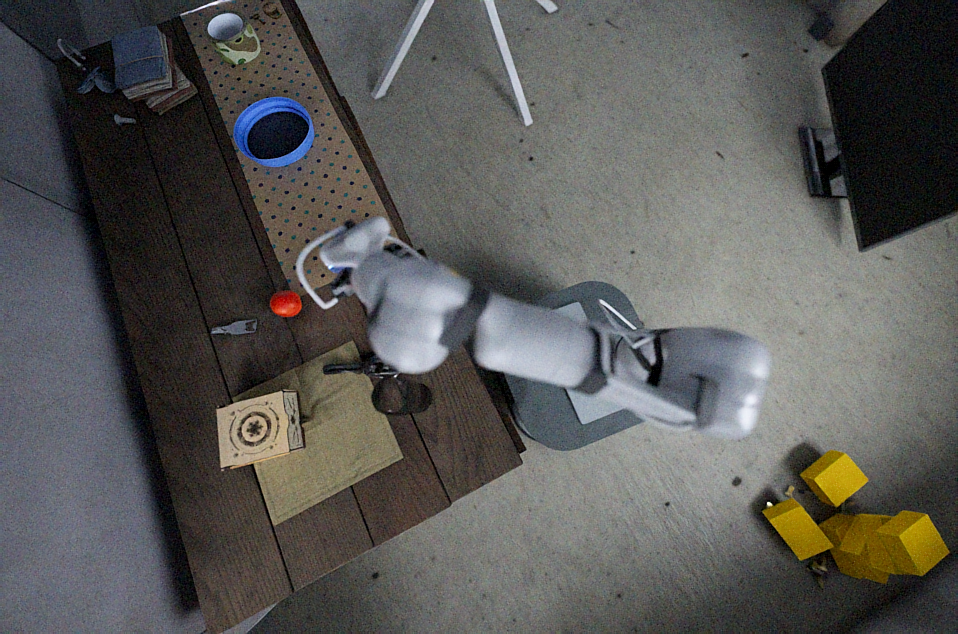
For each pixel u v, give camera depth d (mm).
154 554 644
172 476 666
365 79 1726
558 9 1836
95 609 531
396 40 1788
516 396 1052
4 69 838
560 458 1287
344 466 668
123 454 677
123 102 886
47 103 914
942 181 1167
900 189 1287
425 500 654
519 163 1602
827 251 1487
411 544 1219
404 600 1177
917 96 1255
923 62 1244
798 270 1466
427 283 291
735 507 1244
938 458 1281
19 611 459
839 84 1553
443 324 307
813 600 1172
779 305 1429
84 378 675
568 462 1283
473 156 1613
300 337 733
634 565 1200
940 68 1194
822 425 1311
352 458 672
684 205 1545
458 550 1214
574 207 1545
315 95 888
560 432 1026
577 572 1196
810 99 1685
